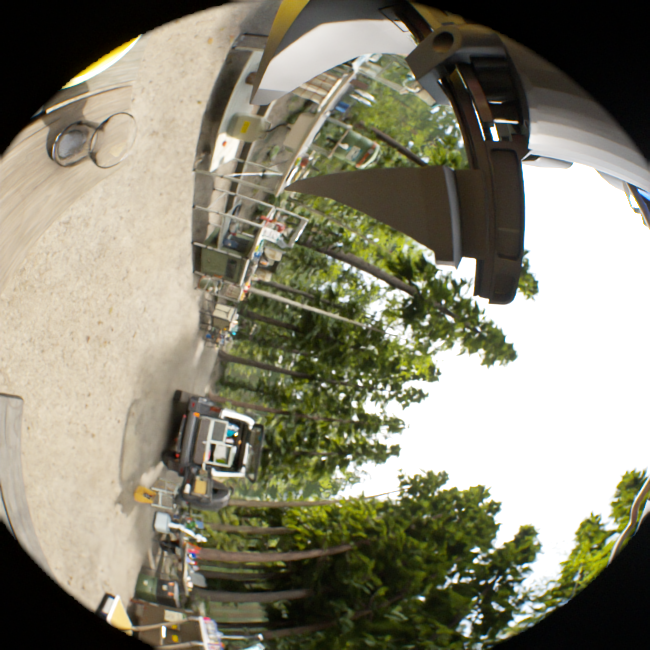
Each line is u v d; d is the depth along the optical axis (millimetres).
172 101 344
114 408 1280
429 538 6014
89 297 742
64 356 593
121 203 658
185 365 4344
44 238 253
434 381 15881
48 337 444
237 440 4987
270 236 2207
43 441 321
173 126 548
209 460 3378
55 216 72
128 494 1333
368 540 6018
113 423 1250
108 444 1109
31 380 317
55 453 394
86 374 837
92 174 89
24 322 263
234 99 623
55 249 347
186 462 2927
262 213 4866
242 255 2442
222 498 2333
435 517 7849
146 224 1043
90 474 711
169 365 3022
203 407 3494
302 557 4678
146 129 396
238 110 789
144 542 1287
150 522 1843
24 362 273
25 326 272
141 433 2005
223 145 1052
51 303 429
